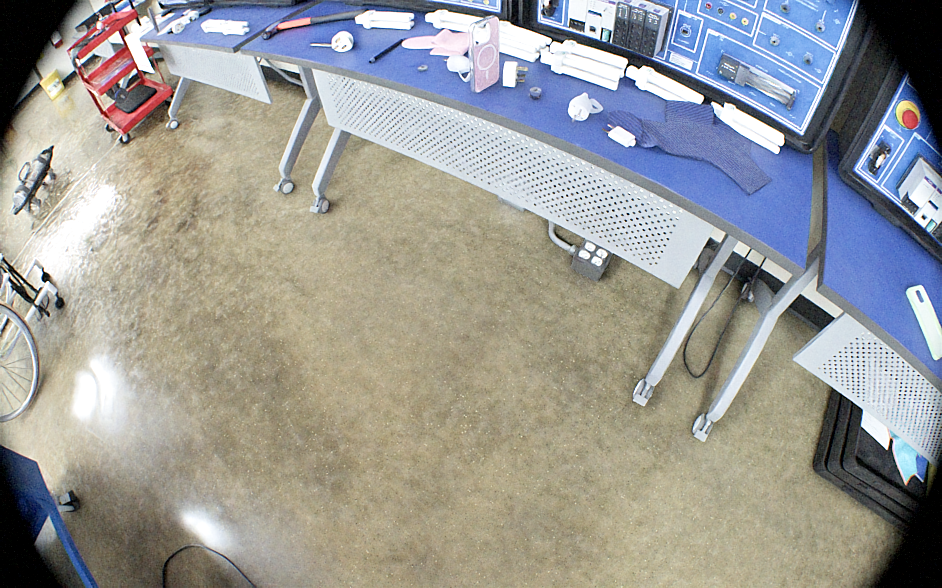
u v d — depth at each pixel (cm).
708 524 101.6
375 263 152.0
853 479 87.9
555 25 86.4
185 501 109.6
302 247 157.7
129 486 110.5
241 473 115.4
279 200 171.8
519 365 130.7
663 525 103.3
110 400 127.2
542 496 110.8
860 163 60.1
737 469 108.7
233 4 131.3
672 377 125.6
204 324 142.7
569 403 123.9
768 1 51.4
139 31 150.5
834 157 70.6
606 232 100.2
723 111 70.4
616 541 102.5
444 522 108.3
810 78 56.8
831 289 53.4
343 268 151.7
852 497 94.9
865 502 90.7
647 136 68.5
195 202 177.1
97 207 187.5
